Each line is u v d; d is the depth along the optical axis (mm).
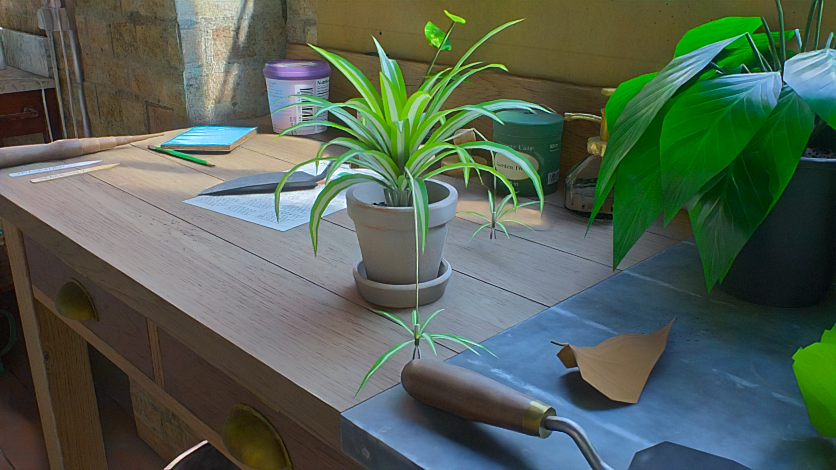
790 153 557
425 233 605
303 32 1443
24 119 2314
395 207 645
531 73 1079
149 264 772
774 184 562
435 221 656
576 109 1019
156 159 1151
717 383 568
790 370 586
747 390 559
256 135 1301
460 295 709
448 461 480
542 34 1050
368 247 675
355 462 531
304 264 775
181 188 1015
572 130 1031
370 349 612
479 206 952
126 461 1881
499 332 641
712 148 572
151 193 994
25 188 1010
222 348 636
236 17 1396
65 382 1202
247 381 618
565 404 540
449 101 1179
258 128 1351
